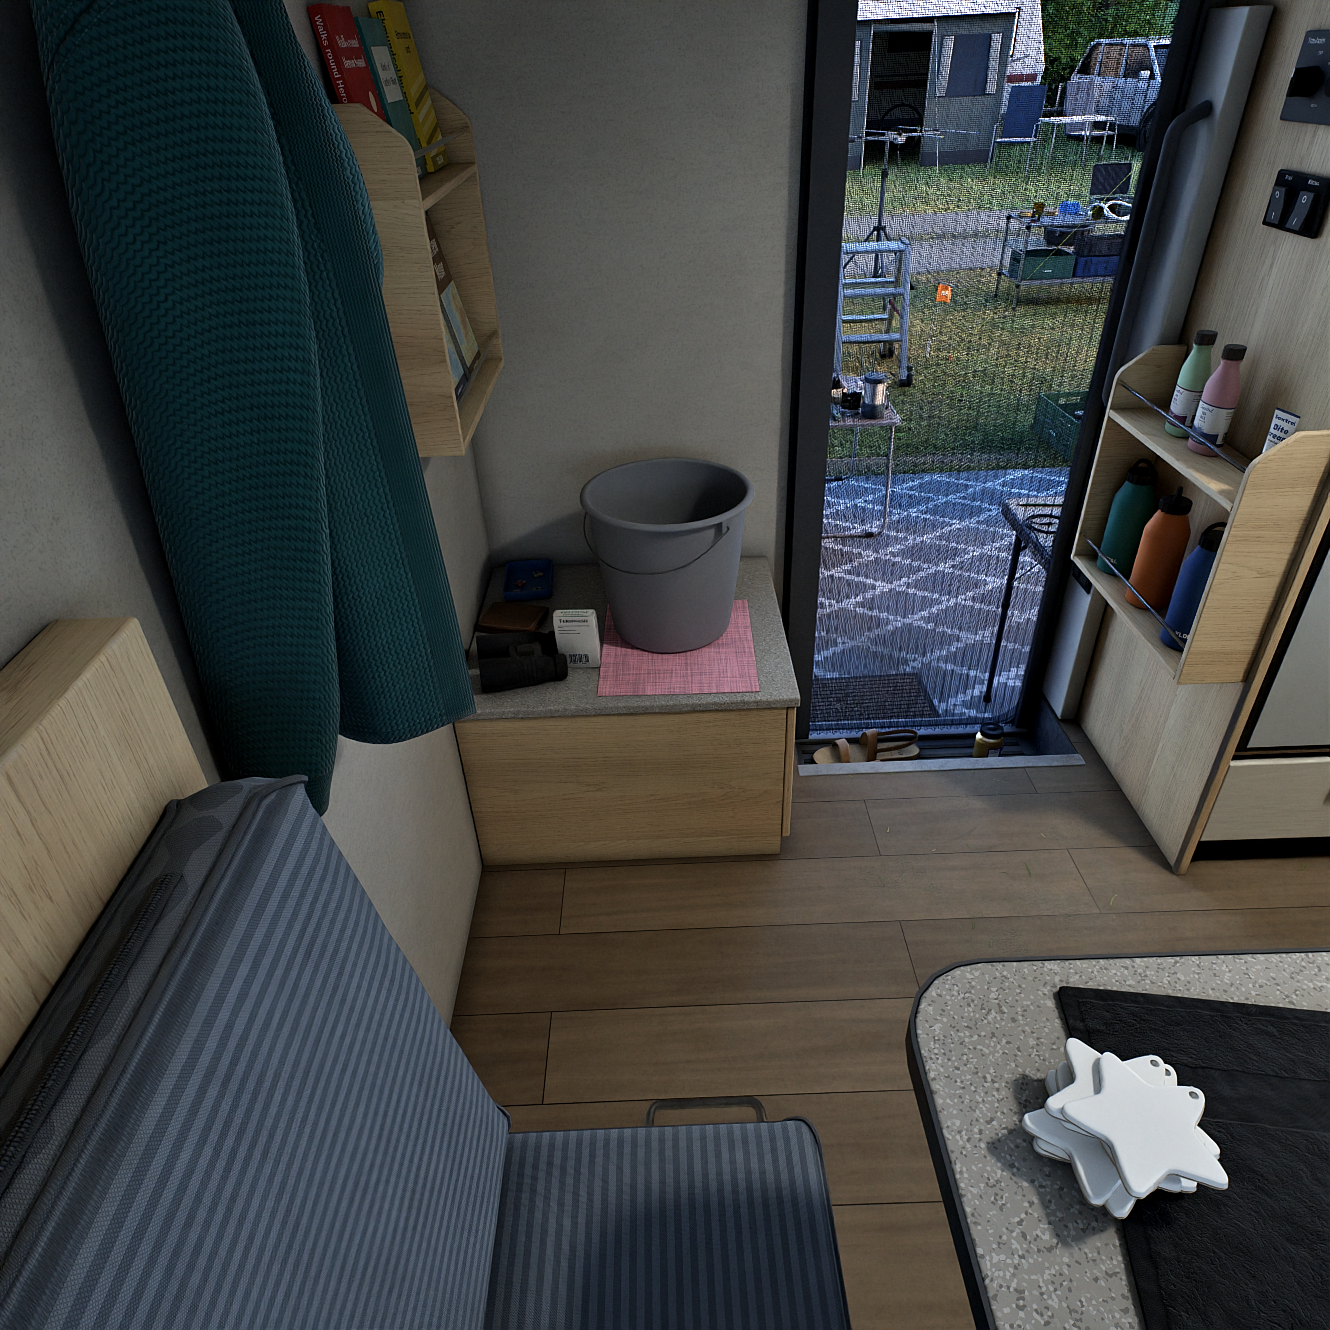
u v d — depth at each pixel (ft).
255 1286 1.425
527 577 6.093
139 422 1.926
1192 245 4.793
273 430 1.967
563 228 5.095
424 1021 2.165
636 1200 2.485
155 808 1.810
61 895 1.530
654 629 5.151
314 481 2.043
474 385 4.879
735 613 5.624
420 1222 1.971
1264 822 5.120
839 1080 4.348
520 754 5.083
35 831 1.475
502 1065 4.472
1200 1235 1.578
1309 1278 1.523
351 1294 1.691
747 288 5.290
